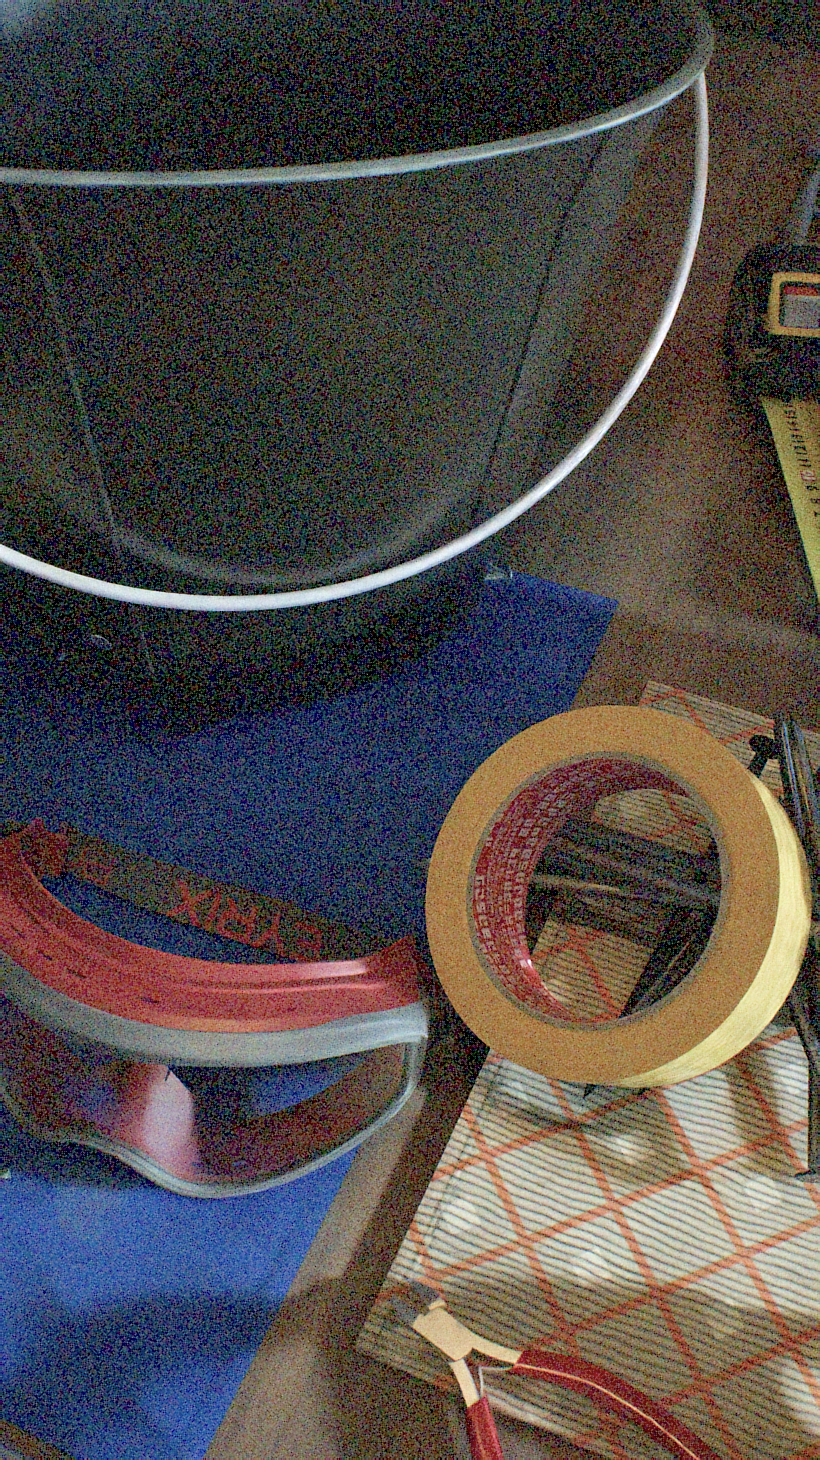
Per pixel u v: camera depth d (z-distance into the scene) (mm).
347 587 421
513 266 341
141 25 504
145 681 468
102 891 439
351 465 377
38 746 483
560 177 318
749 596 529
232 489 374
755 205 763
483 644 512
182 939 426
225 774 472
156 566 406
